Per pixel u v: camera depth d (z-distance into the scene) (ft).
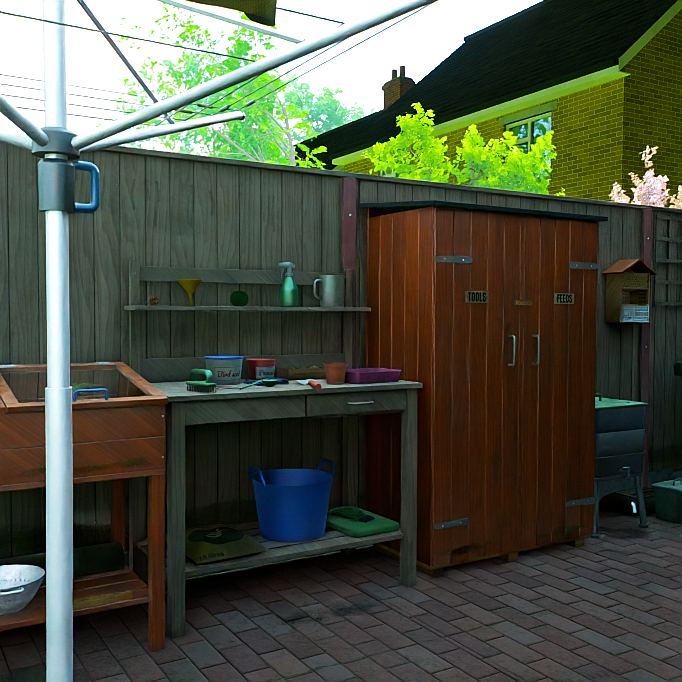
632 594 10.598
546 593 10.595
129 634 9.208
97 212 10.302
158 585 8.740
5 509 9.842
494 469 11.555
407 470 10.749
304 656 8.622
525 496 11.898
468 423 11.270
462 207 10.956
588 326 12.491
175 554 9.063
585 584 10.956
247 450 11.521
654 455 16.318
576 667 8.418
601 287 15.337
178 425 9.029
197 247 11.026
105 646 8.873
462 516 11.267
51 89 4.998
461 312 11.136
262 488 10.413
